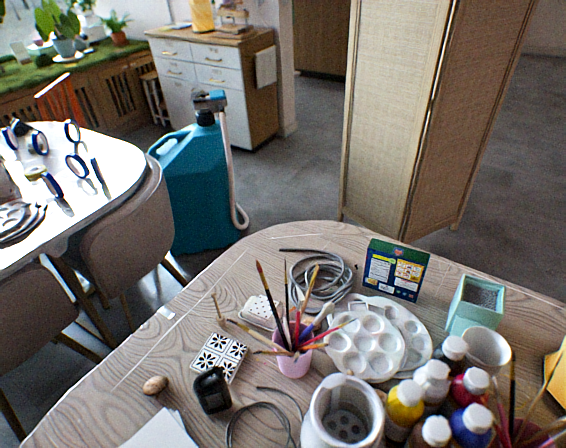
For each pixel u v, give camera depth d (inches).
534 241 79.10
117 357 29.52
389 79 59.12
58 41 110.06
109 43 130.33
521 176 98.65
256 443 24.11
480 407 19.15
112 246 46.97
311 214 90.20
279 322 26.38
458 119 60.54
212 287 34.76
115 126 126.66
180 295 34.23
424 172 64.06
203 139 68.91
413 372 27.01
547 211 86.72
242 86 99.09
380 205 74.30
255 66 98.27
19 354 43.46
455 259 76.09
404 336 28.95
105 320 68.31
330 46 154.63
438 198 71.94
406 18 52.33
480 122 64.01
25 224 42.85
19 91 98.81
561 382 24.86
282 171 106.64
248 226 87.77
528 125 121.79
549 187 94.14
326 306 24.79
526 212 86.81
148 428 24.60
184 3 114.21
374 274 32.36
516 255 76.14
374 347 27.52
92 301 72.03
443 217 77.35
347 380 21.27
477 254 76.90
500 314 26.15
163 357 29.31
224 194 73.84
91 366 61.12
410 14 51.62
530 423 21.08
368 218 79.09
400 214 70.66
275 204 94.17
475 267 74.11
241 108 104.01
